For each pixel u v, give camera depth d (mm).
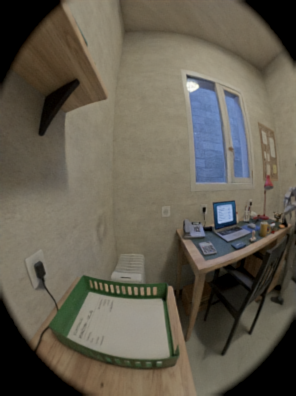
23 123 163
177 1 612
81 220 569
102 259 811
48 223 305
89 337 181
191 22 889
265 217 1009
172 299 373
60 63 156
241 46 934
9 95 87
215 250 700
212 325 731
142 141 1184
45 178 297
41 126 234
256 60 1002
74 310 251
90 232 667
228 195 1232
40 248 243
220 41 1047
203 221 1233
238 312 436
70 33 101
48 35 74
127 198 1201
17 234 153
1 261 81
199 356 477
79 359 114
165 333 230
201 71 1163
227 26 734
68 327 184
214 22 767
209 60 1156
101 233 850
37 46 76
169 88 1166
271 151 1223
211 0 473
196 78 1204
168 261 1238
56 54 126
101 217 874
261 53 804
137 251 1224
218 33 919
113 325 245
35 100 190
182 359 151
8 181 131
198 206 1224
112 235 1126
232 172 1232
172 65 1152
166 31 1115
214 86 1215
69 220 453
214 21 751
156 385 95
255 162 1231
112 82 978
